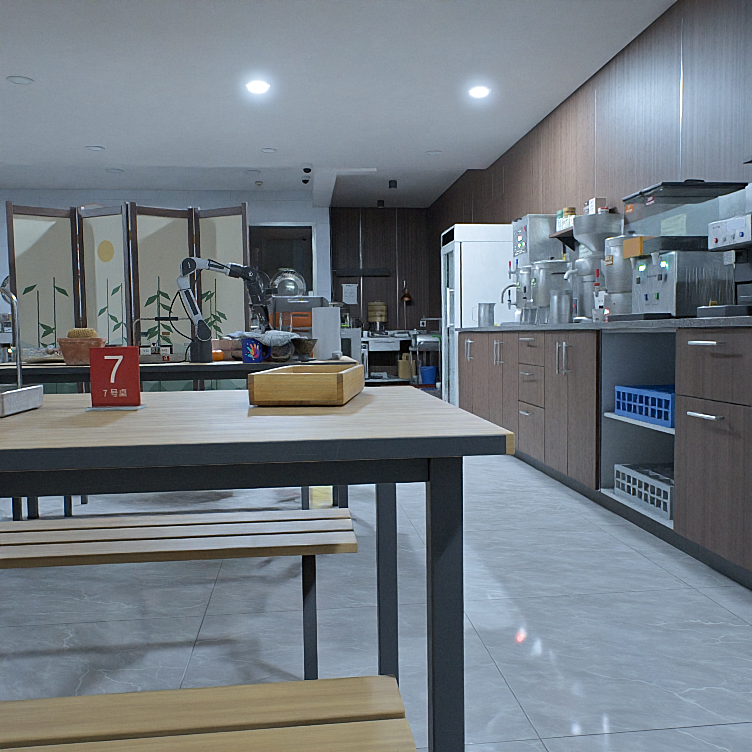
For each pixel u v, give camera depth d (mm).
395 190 9702
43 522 1675
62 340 2935
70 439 816
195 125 5930
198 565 2741
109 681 1828
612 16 3979
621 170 4487
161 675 1856
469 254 6362
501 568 2656
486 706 1680
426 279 11135
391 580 1490
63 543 1518
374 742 755
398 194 9986
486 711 1658
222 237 4573
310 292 10692
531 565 2685
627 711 1649
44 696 1756
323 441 792
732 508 2354
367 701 840
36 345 4463
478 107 5561
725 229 2590
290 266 15617
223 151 6781
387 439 800
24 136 6182
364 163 7341
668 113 3909
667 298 3125
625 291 3563
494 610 2257
